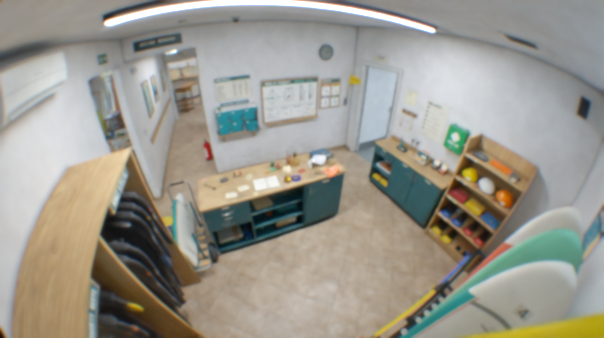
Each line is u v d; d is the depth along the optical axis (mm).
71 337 259
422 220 3042
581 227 431
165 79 5774
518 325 434
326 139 5006
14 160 441
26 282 286
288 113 4199
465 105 2406
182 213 2508
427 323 929
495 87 1944
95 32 1091
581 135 1024
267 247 2852
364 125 4855
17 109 393
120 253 925
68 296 374
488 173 2280
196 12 1617
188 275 2150
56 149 906
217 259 2541
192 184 3943
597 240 386
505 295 522
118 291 824
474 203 2327
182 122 6709
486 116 2163
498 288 560
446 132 2793
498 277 575
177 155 4860
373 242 2946
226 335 1795
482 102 2166
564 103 1165
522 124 1734
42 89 600
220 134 3545
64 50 911
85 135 1356
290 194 2875
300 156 3156
